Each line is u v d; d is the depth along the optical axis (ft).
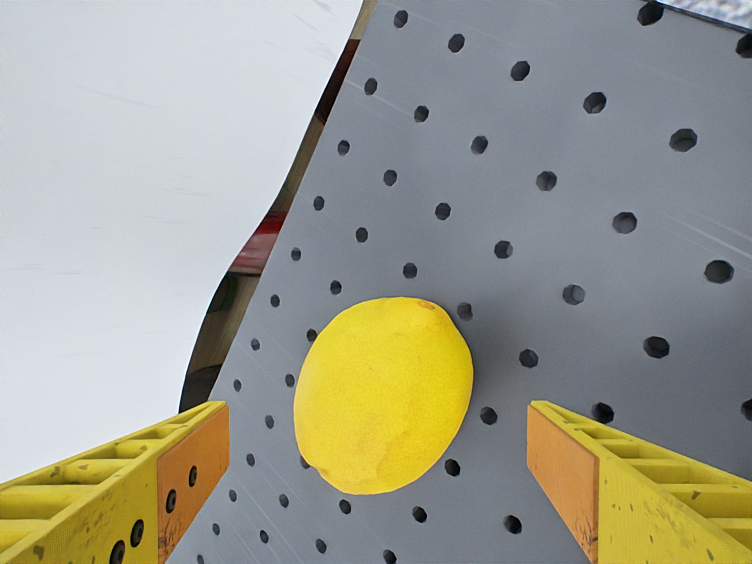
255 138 0.612
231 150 0.596
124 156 0.507
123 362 0.732
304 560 0.705
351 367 0.433
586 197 0.470
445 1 0.542
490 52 0.516
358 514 0.646
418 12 0.561
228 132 0.579
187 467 0.313
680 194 0.427
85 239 0.552
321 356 0.456
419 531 0.594
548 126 0.486
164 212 0.592
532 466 0.388
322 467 0.469
